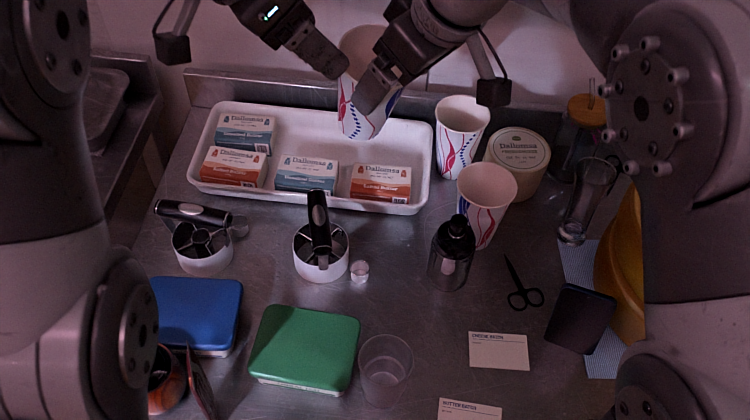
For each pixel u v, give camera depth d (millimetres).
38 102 236
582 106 1011
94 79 1089
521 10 1038
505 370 896
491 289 976
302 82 1133
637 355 323
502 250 1022
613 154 1161
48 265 274
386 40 586
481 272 995
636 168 289
